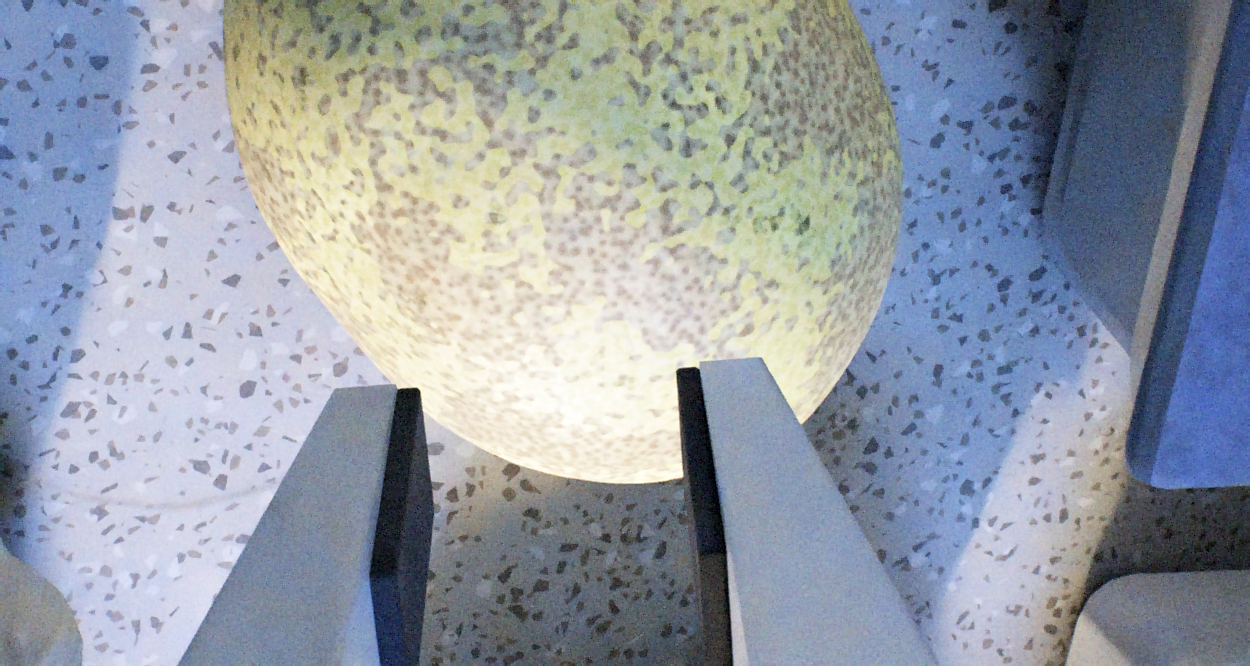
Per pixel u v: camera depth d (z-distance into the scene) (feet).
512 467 1.087
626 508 1.116
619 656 1.149
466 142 0.760
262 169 0.818
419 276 0.787
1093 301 1.152
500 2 0.753
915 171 1.090
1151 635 1.167
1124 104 1.112
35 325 0.986
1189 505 1.225
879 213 0.837
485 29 0.752
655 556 1.132
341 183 0.782
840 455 1.142
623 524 1.119
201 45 0.960
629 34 0.760
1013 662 1.230
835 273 0.820
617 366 0.802
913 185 1.093
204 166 0.981
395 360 0.843
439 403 0.850
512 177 0.761
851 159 0.818
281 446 1.045
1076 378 1.168
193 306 1.005
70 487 1.021
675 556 1.136
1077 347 1.160
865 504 1.159
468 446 1.075
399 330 0.817
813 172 0.801
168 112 0.967
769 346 0.814
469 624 1.114
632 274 0.777
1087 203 1.128
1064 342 1.157
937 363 1.138
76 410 1.008
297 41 0.778
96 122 0.959
